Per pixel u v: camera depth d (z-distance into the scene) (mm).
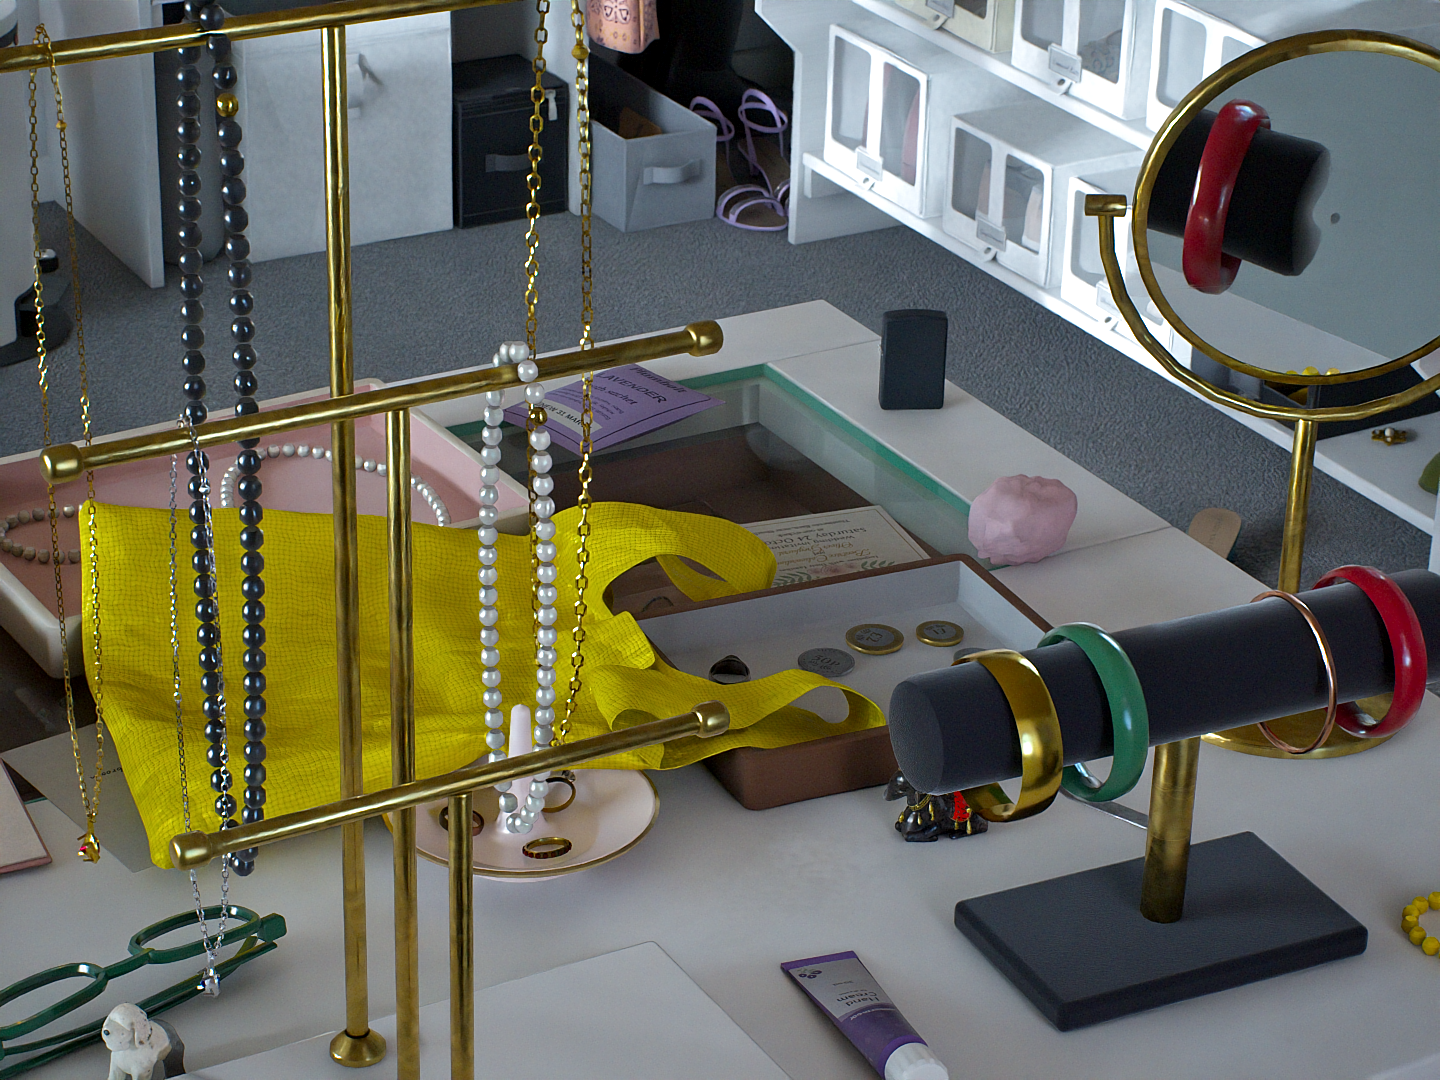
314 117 4565
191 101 1136
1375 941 1439
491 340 4384
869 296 4554
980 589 1679
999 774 1329
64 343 4339
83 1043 1341
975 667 1332
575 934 1427
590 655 1603
